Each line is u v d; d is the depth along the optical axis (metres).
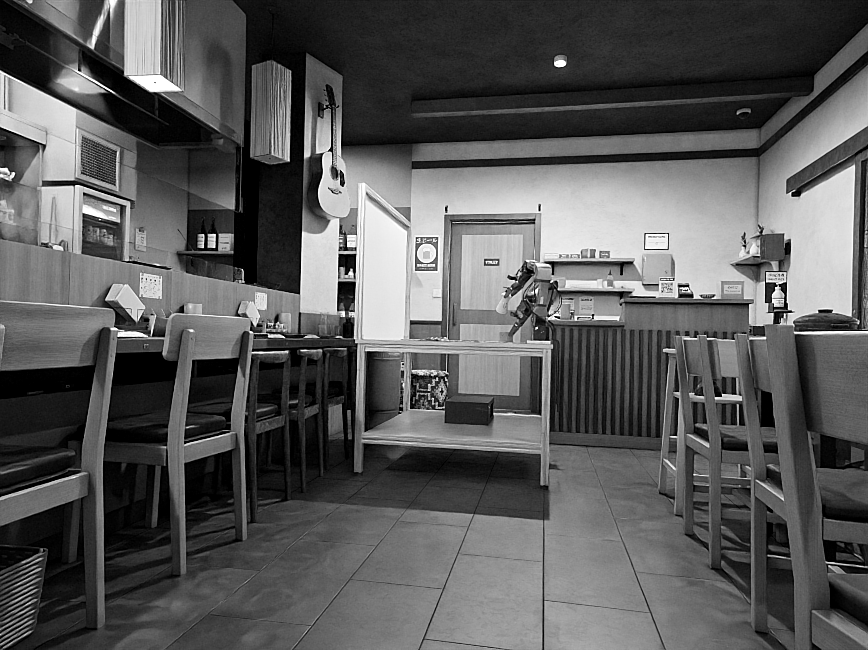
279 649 1.452
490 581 1.874
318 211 4.446
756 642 1.561
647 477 3.374
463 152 6.397
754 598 1.620
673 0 3.725
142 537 2.212
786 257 5.128
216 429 2.150
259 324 3.725
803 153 4.864
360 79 4.928
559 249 6.186
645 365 4.283
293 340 3.136
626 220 6.070
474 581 1.871
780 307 4.134
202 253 6.709
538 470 3.465
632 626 1.615
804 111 4.830
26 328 1.331
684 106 5.349
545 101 5.108
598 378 4.341
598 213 6.122
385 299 3.808
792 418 0.843
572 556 2.110
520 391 6.306
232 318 2.117
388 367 4.849
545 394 3.045
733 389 4.162
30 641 1.487
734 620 1.677
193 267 6.956
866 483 1.447
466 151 6.391
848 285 4.092
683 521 2.419
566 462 3.714
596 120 5.711
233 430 2.211
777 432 0.868
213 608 1.658
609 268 6.089
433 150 6.459
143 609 1.650
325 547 2.134
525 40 4.230
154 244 6.419
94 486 1.554
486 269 6.398
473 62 4.576
